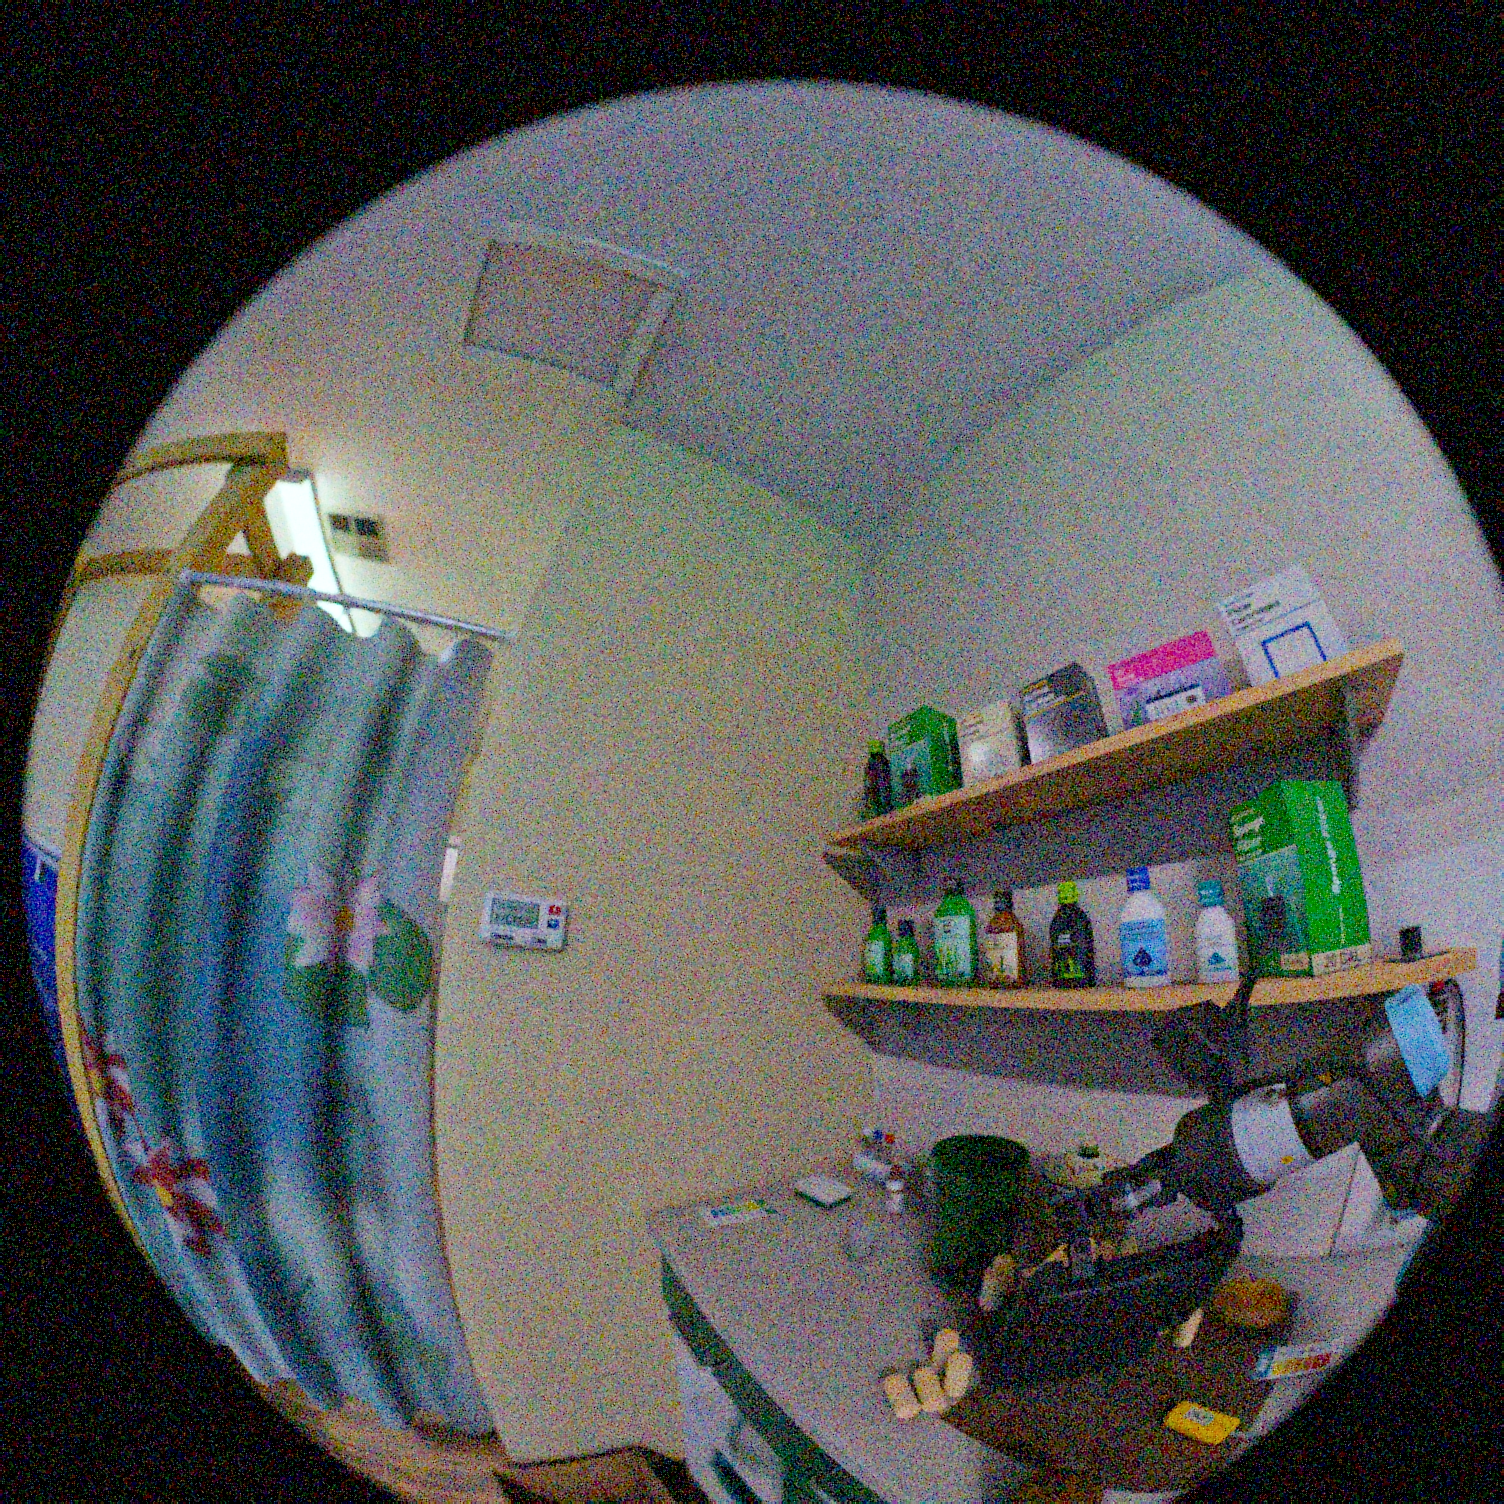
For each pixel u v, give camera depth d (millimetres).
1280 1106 141
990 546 895
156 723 318
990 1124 690
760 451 1049
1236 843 400
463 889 589
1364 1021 115
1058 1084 609
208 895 351
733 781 905
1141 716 477
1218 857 474
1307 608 296
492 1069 555
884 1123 896
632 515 891
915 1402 216
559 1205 547
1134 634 606
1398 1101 73
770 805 945
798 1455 226
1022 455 815
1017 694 808
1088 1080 570
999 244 399
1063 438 712
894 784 852
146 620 260
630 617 842
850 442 1009
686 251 481
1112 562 637
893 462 1061
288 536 937
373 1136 448
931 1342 312
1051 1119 601
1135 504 586
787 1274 459
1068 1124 575
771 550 1128
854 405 895
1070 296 474
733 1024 794
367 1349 267
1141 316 445
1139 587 595
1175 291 324
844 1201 663
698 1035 753
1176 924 512
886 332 684
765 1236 554
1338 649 268
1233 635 393
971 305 575
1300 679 276
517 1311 443
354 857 549
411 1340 353
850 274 544
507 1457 320
